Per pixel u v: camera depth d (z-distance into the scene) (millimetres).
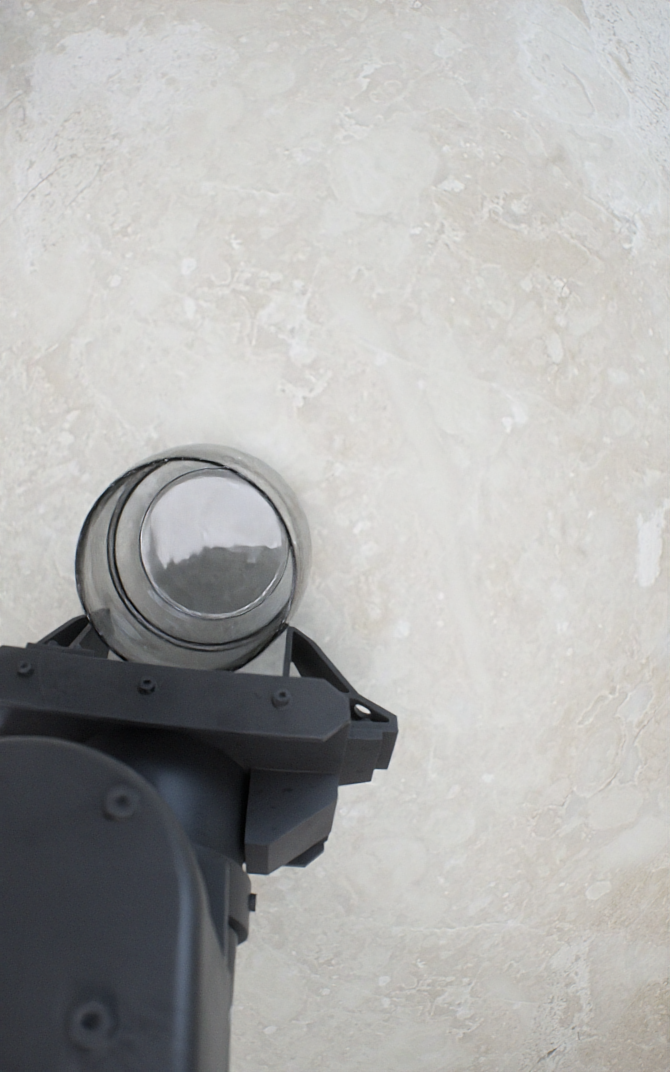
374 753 195
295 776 176
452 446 294
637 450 306
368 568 293
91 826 81
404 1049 319
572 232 294
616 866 325
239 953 300
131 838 81
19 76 250
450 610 299
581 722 313
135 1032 58
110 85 258
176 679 162
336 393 285
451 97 281
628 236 298
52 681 154
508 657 305
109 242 266
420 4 274
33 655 160
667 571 313
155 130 264
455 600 299
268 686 165
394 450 290
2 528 270
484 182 286
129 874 76
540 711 309
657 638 316
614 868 325
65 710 147
